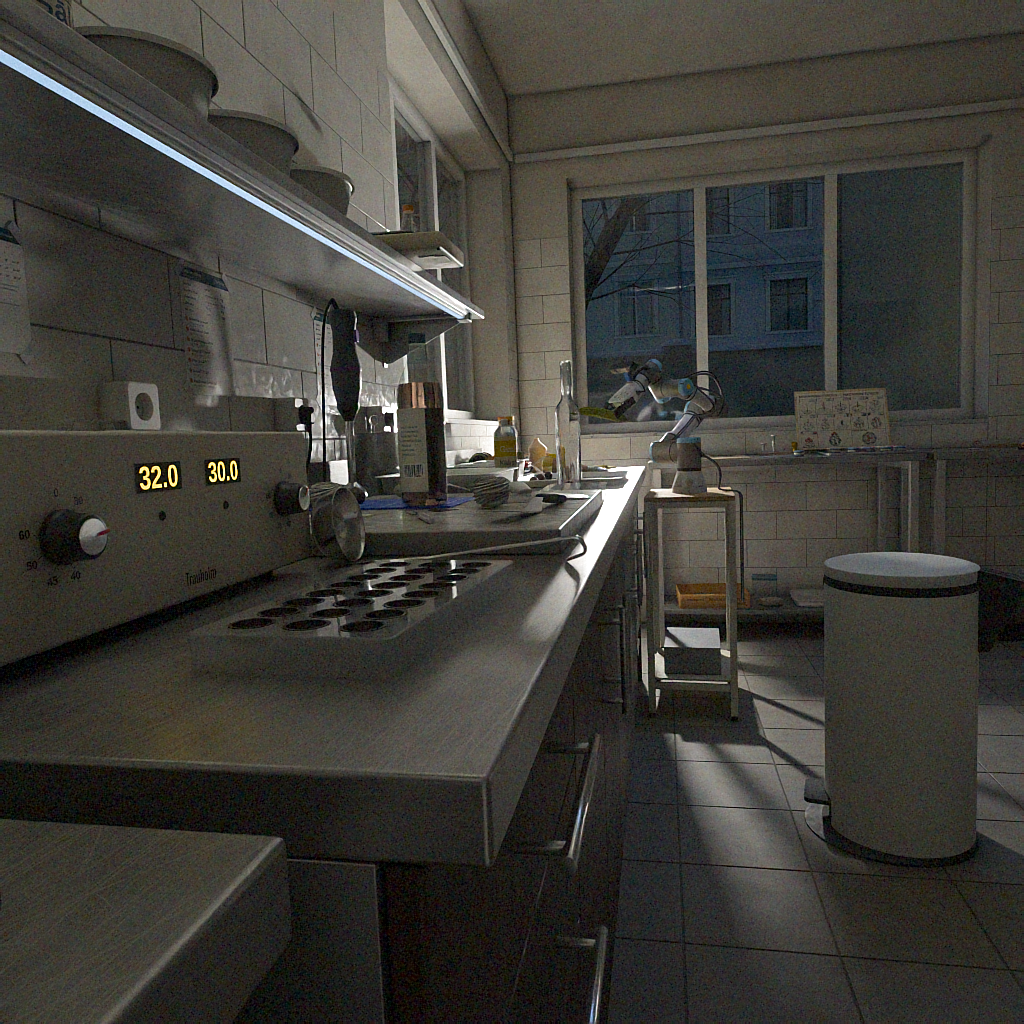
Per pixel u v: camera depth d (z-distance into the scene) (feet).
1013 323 12.415
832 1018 4.456
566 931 2.431
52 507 1.611
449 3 9.874
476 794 1.012
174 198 3.469
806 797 6.585
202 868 0.815
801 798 7.114
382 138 7.309
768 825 6.653
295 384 5.459
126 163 3.028
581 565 2.628
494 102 12.509
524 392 14.006
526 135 13.567
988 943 5.041
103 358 3.583
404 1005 1.070
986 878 5.757
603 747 3.952
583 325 14.303
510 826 1.618
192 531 2.087
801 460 11.358
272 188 3.388
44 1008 0.617
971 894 5.569
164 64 2.892
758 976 4.823
